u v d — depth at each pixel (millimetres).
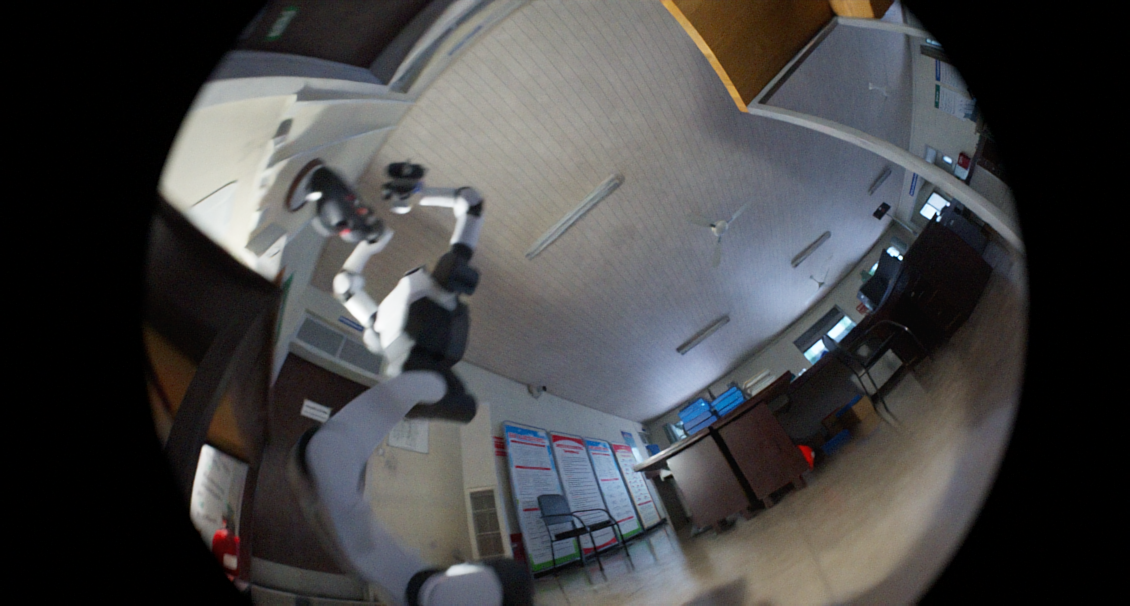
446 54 1116
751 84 446
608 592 932
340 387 1900
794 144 2543
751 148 2491
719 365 6387
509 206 2310
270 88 215
